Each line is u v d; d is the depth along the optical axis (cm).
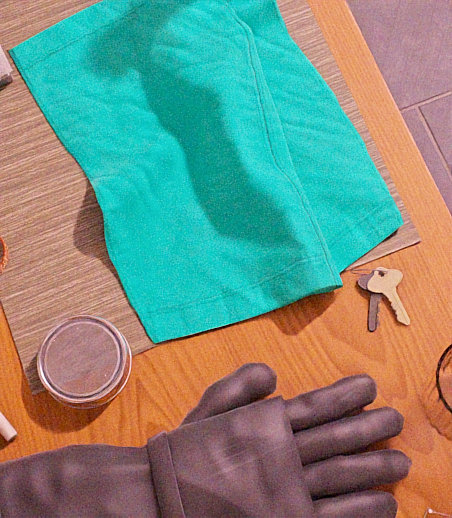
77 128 91.8
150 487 77.8
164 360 85.9
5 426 84.0
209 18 91.0
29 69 94.0
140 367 85.8
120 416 84.7
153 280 87.5
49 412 85.1
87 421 84.7
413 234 87.7
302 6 94.6
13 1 96.4
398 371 84.5
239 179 86.0
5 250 88.2
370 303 86.0
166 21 92.0
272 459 77.7
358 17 195.2
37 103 93.1
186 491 77.3
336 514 78.1
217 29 90.0
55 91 93.2
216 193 88.3
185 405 84.7
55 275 88.4
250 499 76.9
